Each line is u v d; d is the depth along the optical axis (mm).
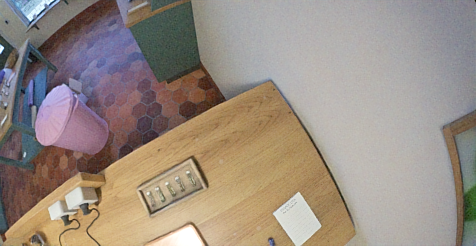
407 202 255
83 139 1176
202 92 1609
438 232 141
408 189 248
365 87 293
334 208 490
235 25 667
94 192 474
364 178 407
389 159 295
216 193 510
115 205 497
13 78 870
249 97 583
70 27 2043
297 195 497
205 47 1207
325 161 580
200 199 506
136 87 1637
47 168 1428
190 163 509
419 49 127
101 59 1760
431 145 167
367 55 247
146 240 472
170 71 1475
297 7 339
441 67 97
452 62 69
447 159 128
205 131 555
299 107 588
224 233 481
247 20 569
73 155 1470
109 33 1882
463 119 73
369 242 444
